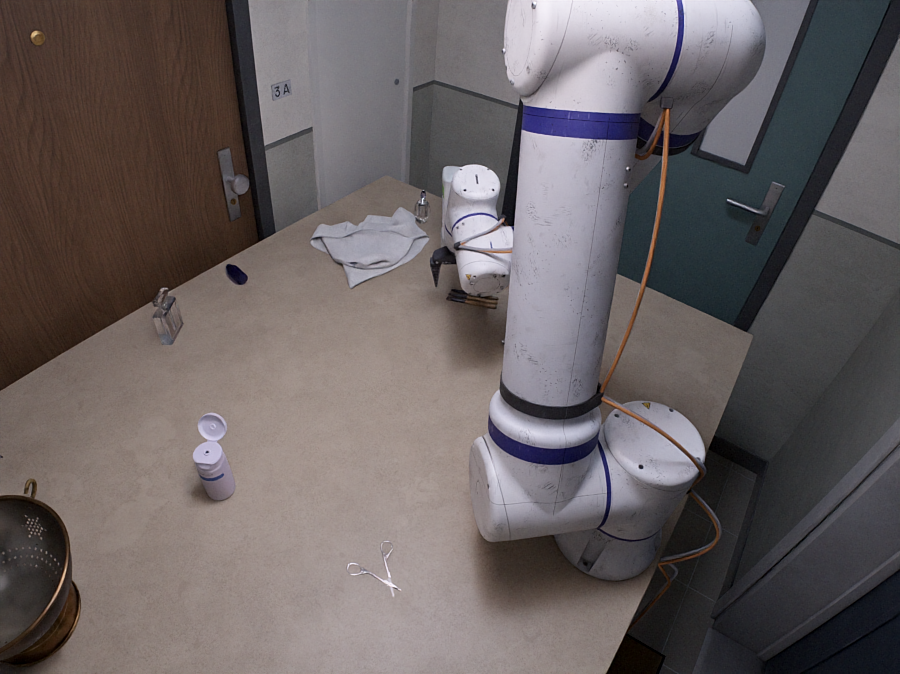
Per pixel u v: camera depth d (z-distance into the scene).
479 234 1.062
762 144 1.568
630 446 0.793
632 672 1.590
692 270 1.918
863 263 1.556
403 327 1.367
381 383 1.225
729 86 0.565
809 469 1.588
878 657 1.058
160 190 1.346
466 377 1.259
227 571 0.884
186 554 0.897
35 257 1.141
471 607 0.878
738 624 1.619
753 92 1.522
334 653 0.806
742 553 1.822
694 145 1.683
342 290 1.454
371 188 1.872
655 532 0.872
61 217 1.155
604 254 0.619
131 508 0.947
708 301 1.944
